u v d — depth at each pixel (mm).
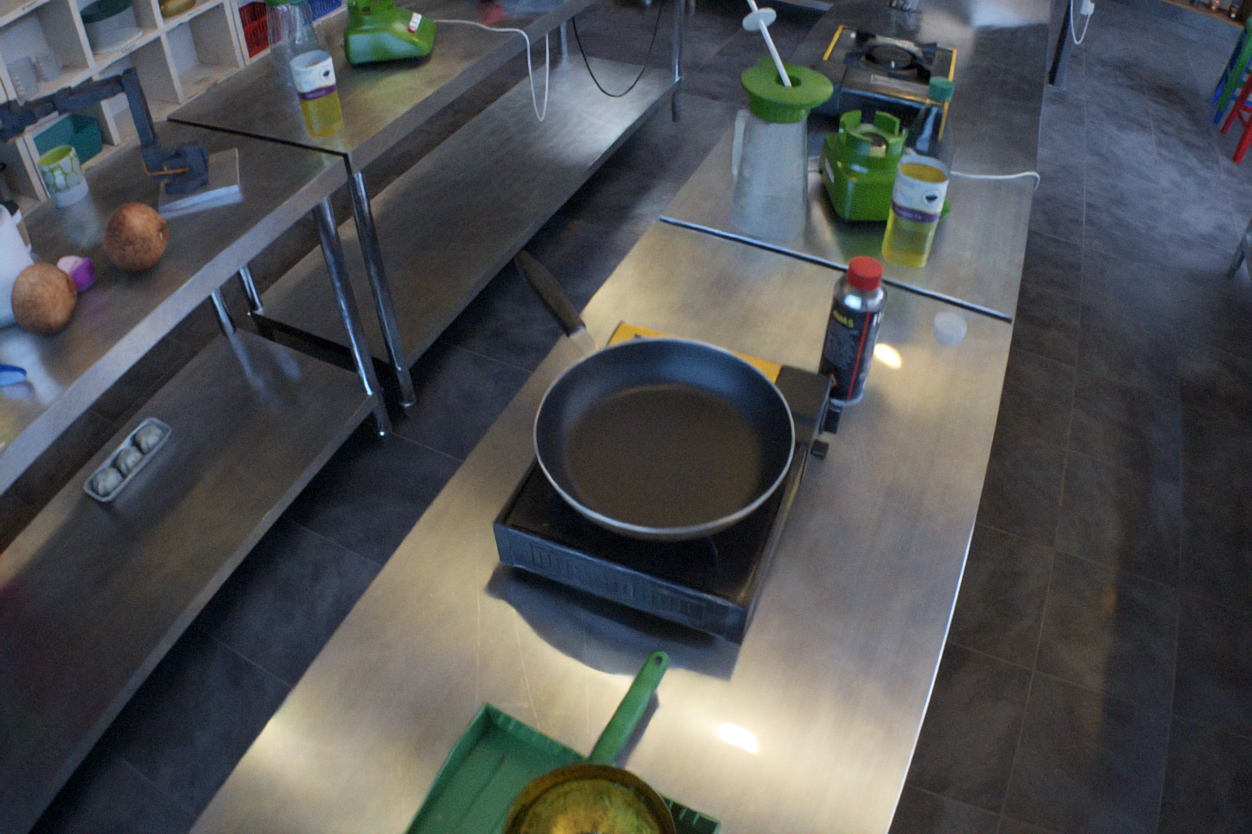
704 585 815
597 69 3194
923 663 839
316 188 1529
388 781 755
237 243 1385
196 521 1700
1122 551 1858
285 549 1894
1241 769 1439
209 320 2477
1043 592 1792
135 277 1320
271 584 1826
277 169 1548
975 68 1880
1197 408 2188
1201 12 4494
